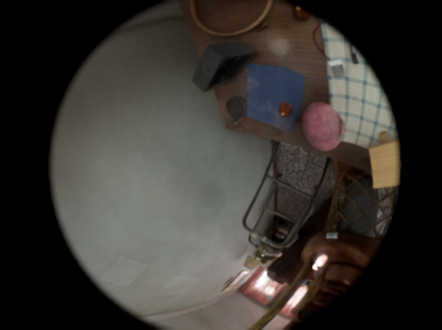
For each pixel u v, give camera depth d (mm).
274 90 214
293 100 202
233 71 232
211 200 867
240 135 880
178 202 676
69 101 175
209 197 844
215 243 1094
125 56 262
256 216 1594
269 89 219
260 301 3479
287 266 935
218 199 917
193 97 554
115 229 422
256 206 1470
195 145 653
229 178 934
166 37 327
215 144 747
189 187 704
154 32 280
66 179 226
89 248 302
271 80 201
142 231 542
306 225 1460
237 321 1576
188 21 167
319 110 138
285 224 2343
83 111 232
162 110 474
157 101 444
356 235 235
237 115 315
